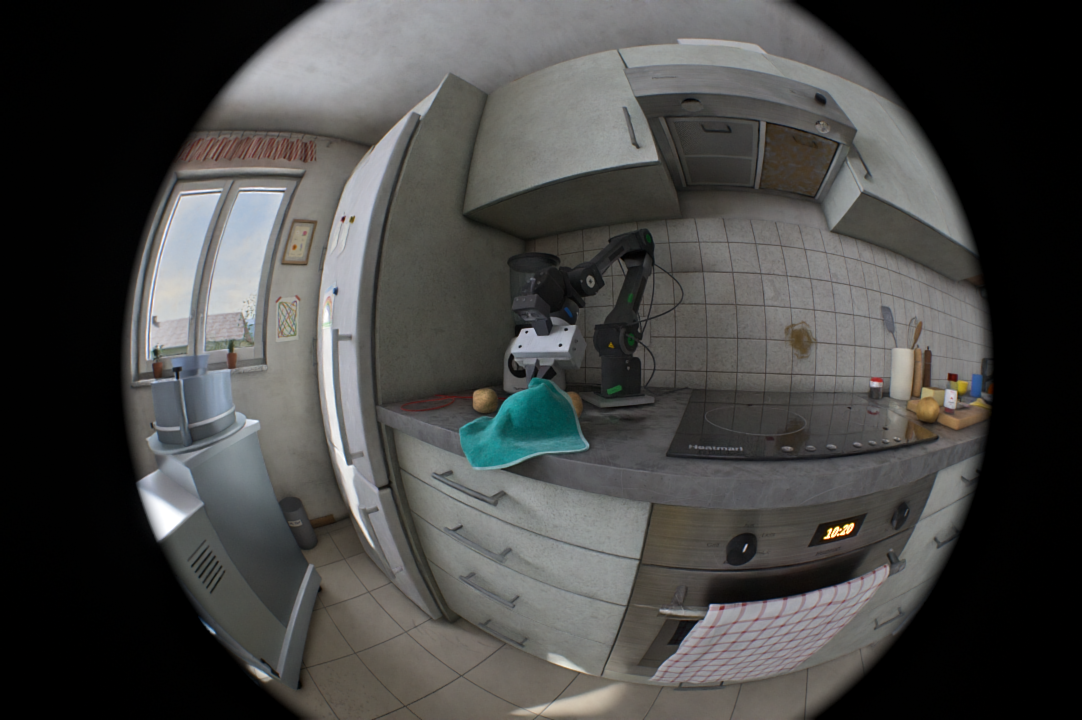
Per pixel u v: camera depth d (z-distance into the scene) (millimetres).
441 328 746
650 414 515
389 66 405
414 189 588
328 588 540
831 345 528
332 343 508
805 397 500
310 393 1091
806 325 580
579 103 528
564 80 535
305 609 274
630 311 622
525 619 451
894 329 307
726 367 738
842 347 501
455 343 794
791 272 588
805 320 581
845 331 488
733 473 233
